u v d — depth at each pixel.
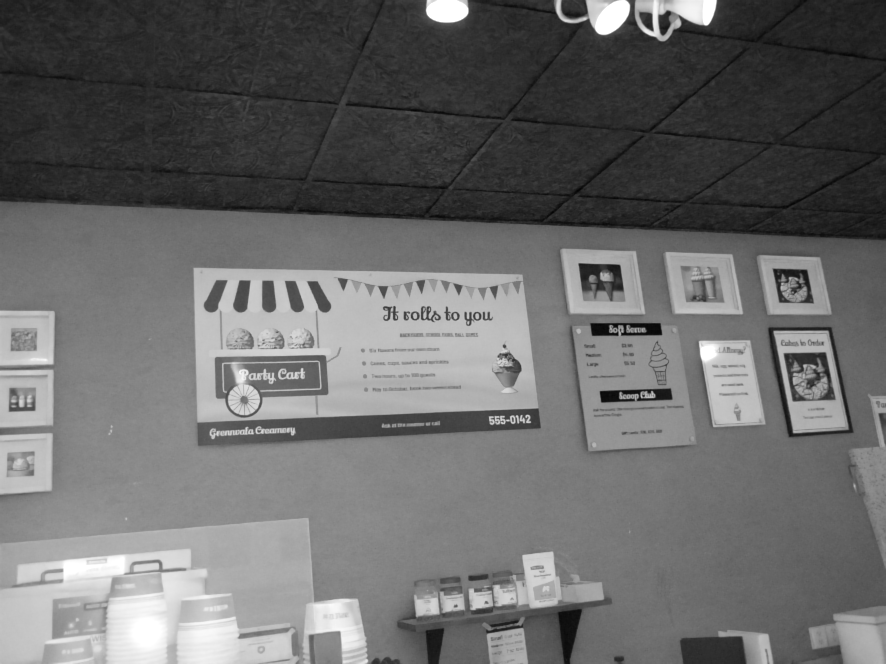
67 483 3.055
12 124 2.694
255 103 2.707
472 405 3.672
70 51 2.342
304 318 3.508
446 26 2.392
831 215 4.328
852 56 2.759
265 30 2.330
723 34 2.567
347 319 3.580
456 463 3.587
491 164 3.334
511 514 3.613
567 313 3.969
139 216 3.394
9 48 2.307
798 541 4.086
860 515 4.256
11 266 3.179
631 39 2.550
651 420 3.946
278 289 3.505
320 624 1.310
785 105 3.068
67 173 3.073
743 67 2.776
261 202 3.489
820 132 3.324
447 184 3.492
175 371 3.287
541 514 3.661
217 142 2.947
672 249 4.280
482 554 3.523
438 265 3.800
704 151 3.401
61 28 2.242
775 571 3.997
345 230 3.688
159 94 2.602
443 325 3.720
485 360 3.751
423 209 3.738
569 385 3.873
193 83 2.563
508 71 2.658
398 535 3.422
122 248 3.338
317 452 3.396
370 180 3.375
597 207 3.906
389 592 3.351
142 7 2.183
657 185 3.711
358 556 3.345
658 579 3.774
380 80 2.642
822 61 2.786
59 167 3.002
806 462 4.225
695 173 3.616
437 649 3.261
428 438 3.573
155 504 3.139
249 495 3.262
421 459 3.538
